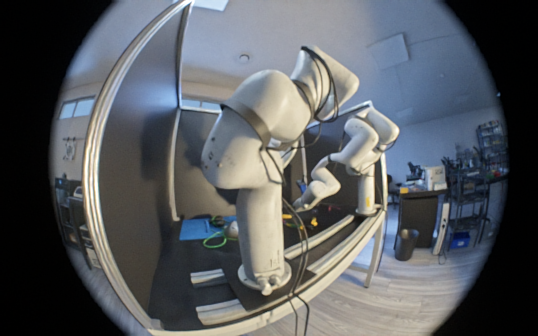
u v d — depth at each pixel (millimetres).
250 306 134
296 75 216
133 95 140
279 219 244
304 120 227
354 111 944
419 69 981
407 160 3469
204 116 868
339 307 498
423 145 2885
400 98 2002
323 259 290
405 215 995
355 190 936
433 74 869
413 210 921
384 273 682
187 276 208
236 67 1552
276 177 260
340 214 772
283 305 163
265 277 190
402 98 1962
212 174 168
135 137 192
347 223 573
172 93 475
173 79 416
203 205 793
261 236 214
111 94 61
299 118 204
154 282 129
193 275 197
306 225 662
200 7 486
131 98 135
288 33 1044
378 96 2152
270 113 150
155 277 148
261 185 248
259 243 212
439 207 1291
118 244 74
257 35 1051
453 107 1272
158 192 397
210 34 894
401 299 287
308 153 1373
